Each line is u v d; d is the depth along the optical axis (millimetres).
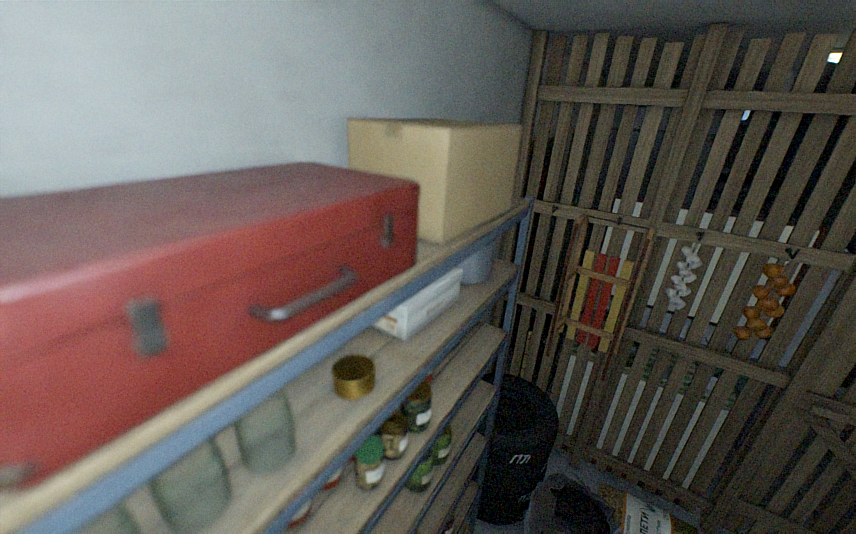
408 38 1010
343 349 847
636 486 2418
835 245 1513
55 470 283
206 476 550
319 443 614
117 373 302
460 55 1264
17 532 469
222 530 484
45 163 472
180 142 598
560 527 1830
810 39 1631
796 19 1336
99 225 349
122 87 518
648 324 2006
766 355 1765
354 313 554
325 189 537
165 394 342
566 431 2523
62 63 462
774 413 1775
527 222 1264
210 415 377
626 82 4309
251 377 417
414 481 1132
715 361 1855
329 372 773
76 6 459
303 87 768
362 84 909
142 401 326
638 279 1835
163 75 555
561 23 1607
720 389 1921
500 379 1561
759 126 1516
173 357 339
